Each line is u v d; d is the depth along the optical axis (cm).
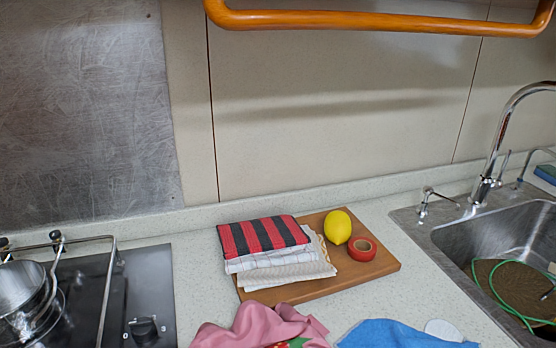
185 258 64.1
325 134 72.8
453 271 59.9
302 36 61.1
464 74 77.2
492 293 68.3
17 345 44.0
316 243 64.7
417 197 84.9
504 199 83.0
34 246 56.6
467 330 48.1
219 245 67.9
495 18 72.3
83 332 46.8
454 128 84.6
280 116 67.5
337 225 63.6
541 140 100.6
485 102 83.9
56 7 46.1
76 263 60.4
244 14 30.6
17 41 46.4
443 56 72.8
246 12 30.7
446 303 53.3
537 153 100.6
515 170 99.2
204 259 64.0
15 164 54.7
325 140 73.6
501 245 86.1
